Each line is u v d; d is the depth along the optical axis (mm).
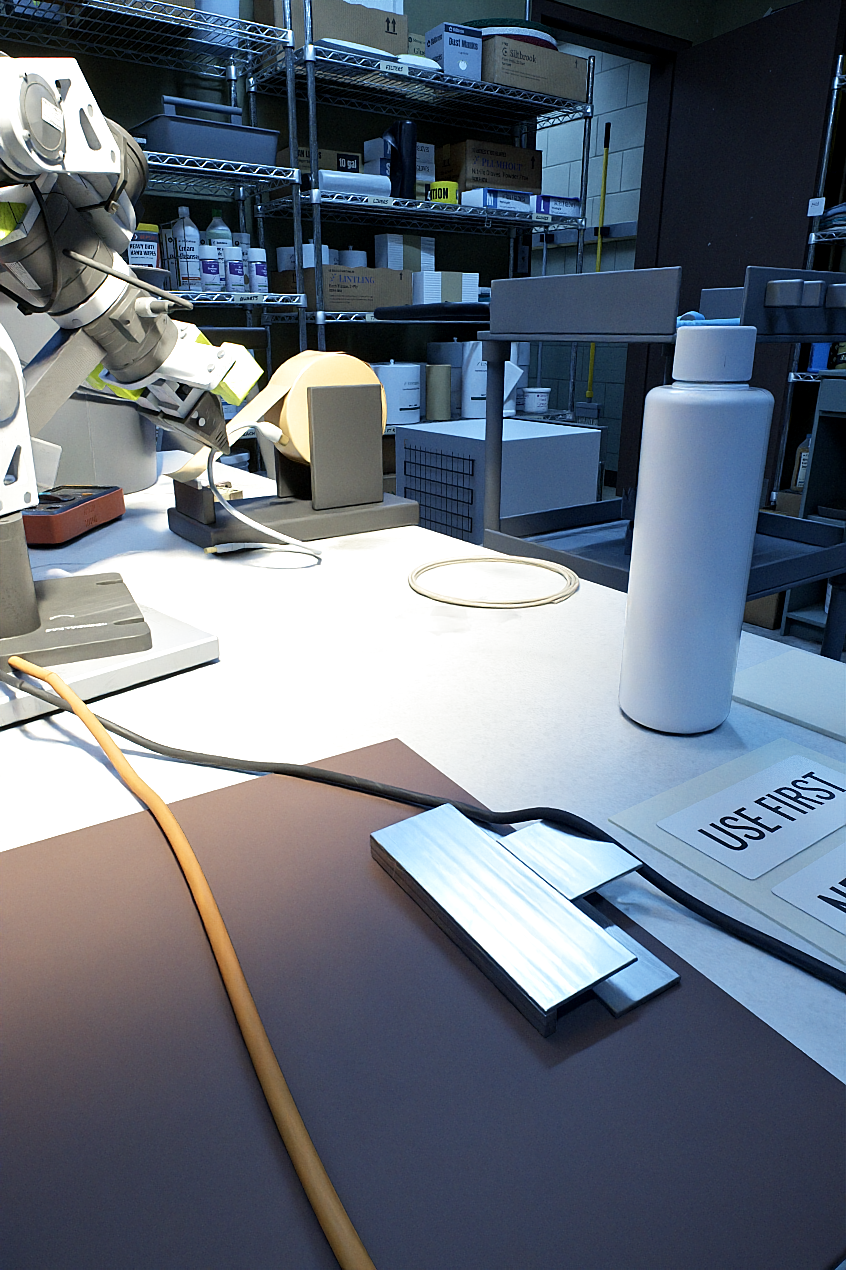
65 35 2483
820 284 961
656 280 982
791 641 2547
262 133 2497
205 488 656
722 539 329
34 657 394
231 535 653
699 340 315
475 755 347
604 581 1150
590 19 3533
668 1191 168
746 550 336
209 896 247
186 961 230
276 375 710
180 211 2553
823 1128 182
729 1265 155
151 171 2556
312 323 3199
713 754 348
